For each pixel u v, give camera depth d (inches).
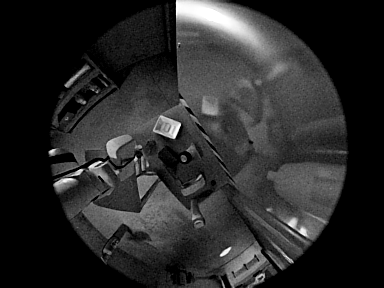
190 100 9.20
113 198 11.49
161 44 36.67
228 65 2.68
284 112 2.01
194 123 13.80
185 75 6.24
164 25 21.99
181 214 47.81
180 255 44.55
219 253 56.11
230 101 4.26
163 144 13.53
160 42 34.49
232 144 7.02
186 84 7.32
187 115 14.64
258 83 2.24
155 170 13.04
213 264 54.03
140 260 32.29
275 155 3.35
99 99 32.84
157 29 22.99
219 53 2.47
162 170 13.36
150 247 38.31
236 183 12.12
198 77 5.06
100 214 29.59
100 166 3.54
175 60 48.43
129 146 6.90
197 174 14.92
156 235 41.43
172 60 47.77
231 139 6.71
